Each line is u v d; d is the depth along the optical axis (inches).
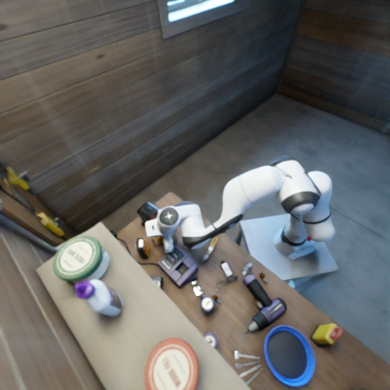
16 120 46.52
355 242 77.74
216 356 17.01
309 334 32.65
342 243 77.60
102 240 23.25
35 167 55.06
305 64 120.29
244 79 104.93
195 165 102.81
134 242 42.30
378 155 104.66
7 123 45.65
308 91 127.90
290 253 44.48
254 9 82.46
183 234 30.54
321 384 29.20
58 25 42.97
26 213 32.63
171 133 87.07
